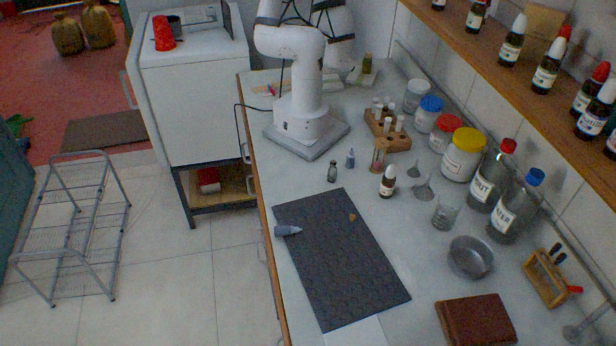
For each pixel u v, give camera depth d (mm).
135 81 1269
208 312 1574
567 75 649
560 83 626
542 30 635
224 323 1542
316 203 866
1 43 3461
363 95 1200
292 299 702
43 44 3394
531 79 630
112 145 2316
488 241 804
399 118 986
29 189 1989
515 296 710
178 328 1520
